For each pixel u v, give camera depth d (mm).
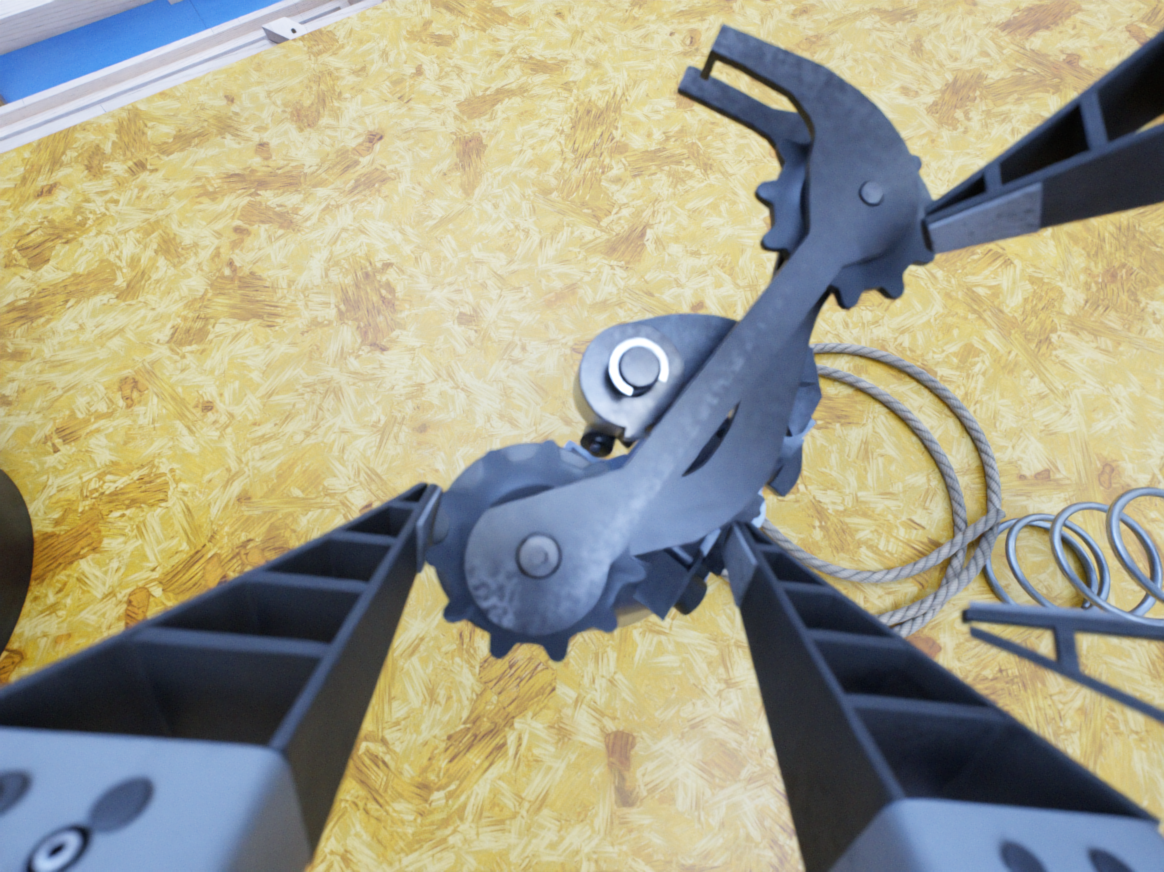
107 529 302
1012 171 92
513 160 397
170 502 306
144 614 284
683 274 355
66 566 295
